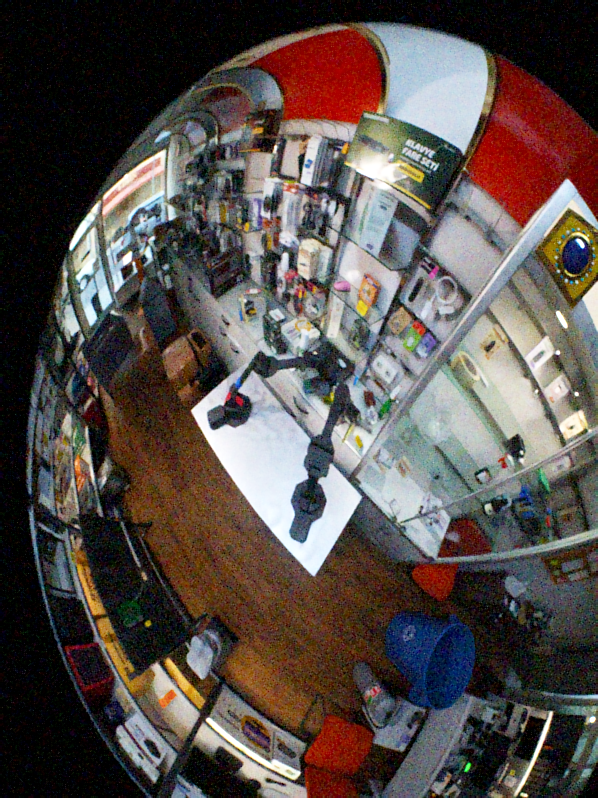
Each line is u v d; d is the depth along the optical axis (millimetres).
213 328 1305
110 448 825
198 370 1467
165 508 1132
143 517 971
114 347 673
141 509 975
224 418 883
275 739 764
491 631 2037
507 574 1553
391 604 1778
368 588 1749
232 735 512
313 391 1077
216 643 875
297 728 990
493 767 751
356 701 1291
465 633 1235
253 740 605
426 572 1535
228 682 921
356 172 433
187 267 931
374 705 937
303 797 389
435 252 581
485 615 1763
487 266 499
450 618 1379
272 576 1439
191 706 425
